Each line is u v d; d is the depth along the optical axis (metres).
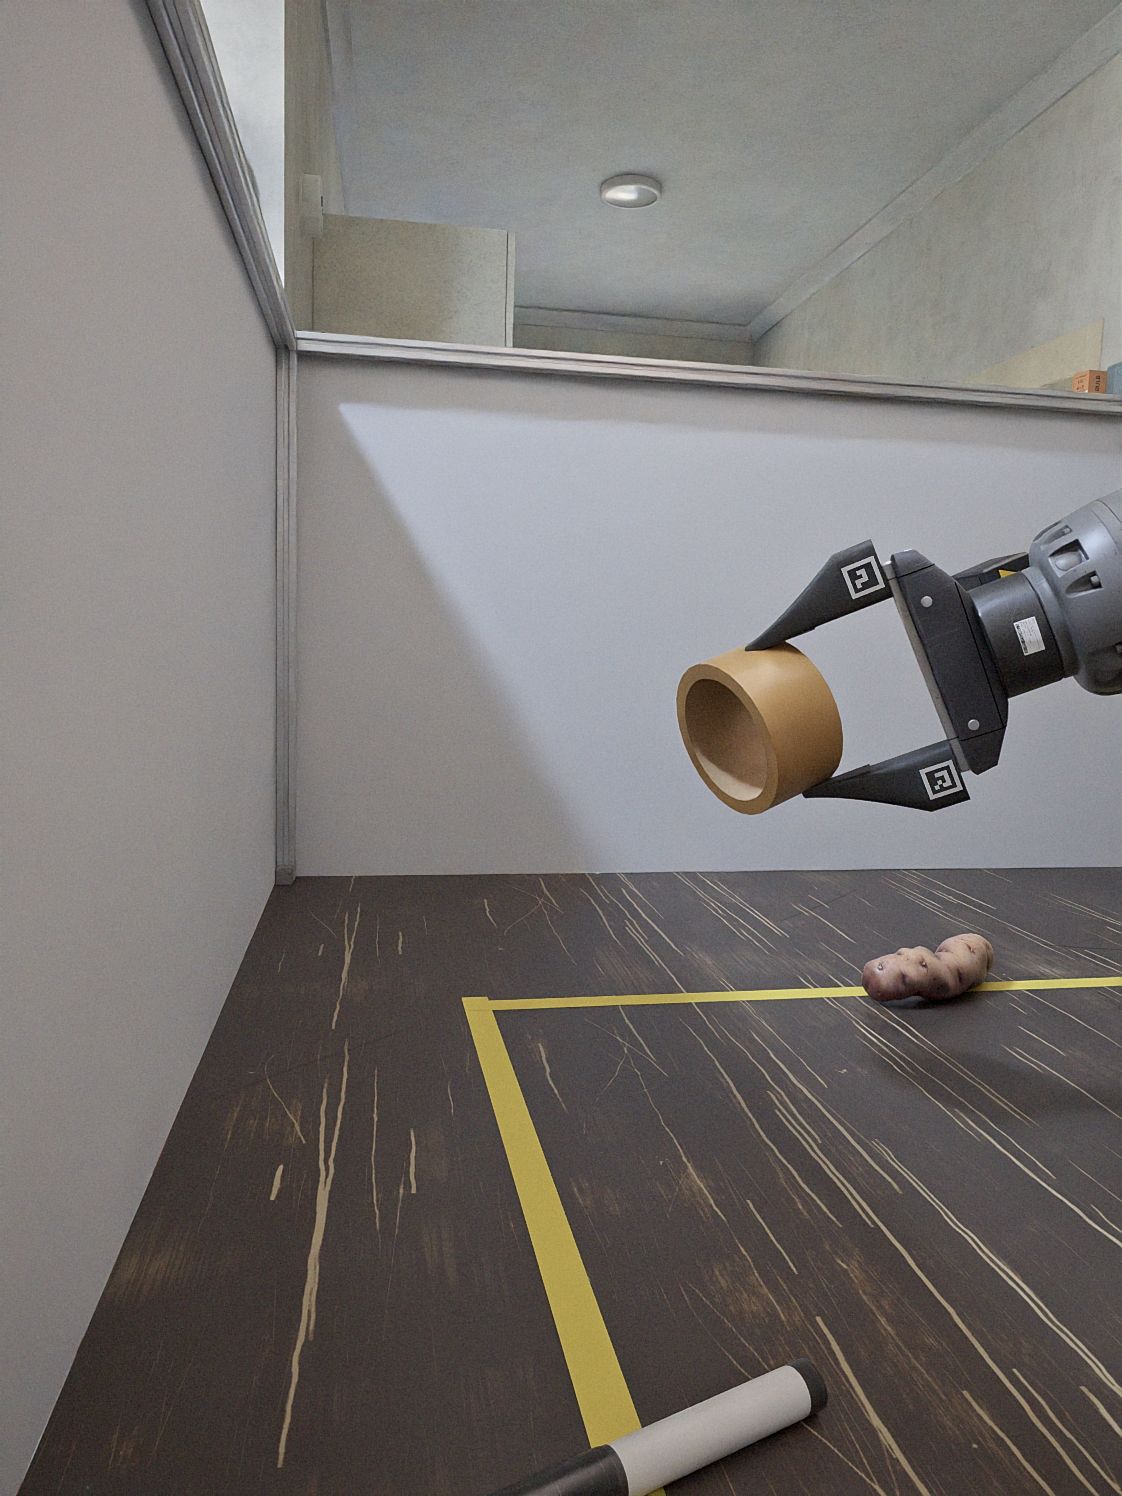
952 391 1.210
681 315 5.298
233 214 0.725
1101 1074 0.681
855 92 3.102
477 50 2.938
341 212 3.701
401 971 0.845
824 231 4.159
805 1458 0.354
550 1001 0.785
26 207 0.325
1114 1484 0.346
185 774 0.600
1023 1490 0.343
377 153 3.593
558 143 3.480
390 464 1.125
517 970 0.856
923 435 1.226
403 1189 0.516
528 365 1.119
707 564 1.198
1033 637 0.534
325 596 1.128
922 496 1.234
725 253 4.428
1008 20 2.723
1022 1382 0.393
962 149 3.398
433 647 1.154
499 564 1.156
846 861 1.268
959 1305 0.438
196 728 0.634
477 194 3.905
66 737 0.372
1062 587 0.520
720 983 0.838
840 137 3.381
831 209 3.946
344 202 3.843
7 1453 0.320
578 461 1.159
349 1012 0.751
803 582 1.220
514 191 3.869
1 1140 0.312
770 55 2.919
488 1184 0.523
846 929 1.007
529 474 1.151
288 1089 0.623
